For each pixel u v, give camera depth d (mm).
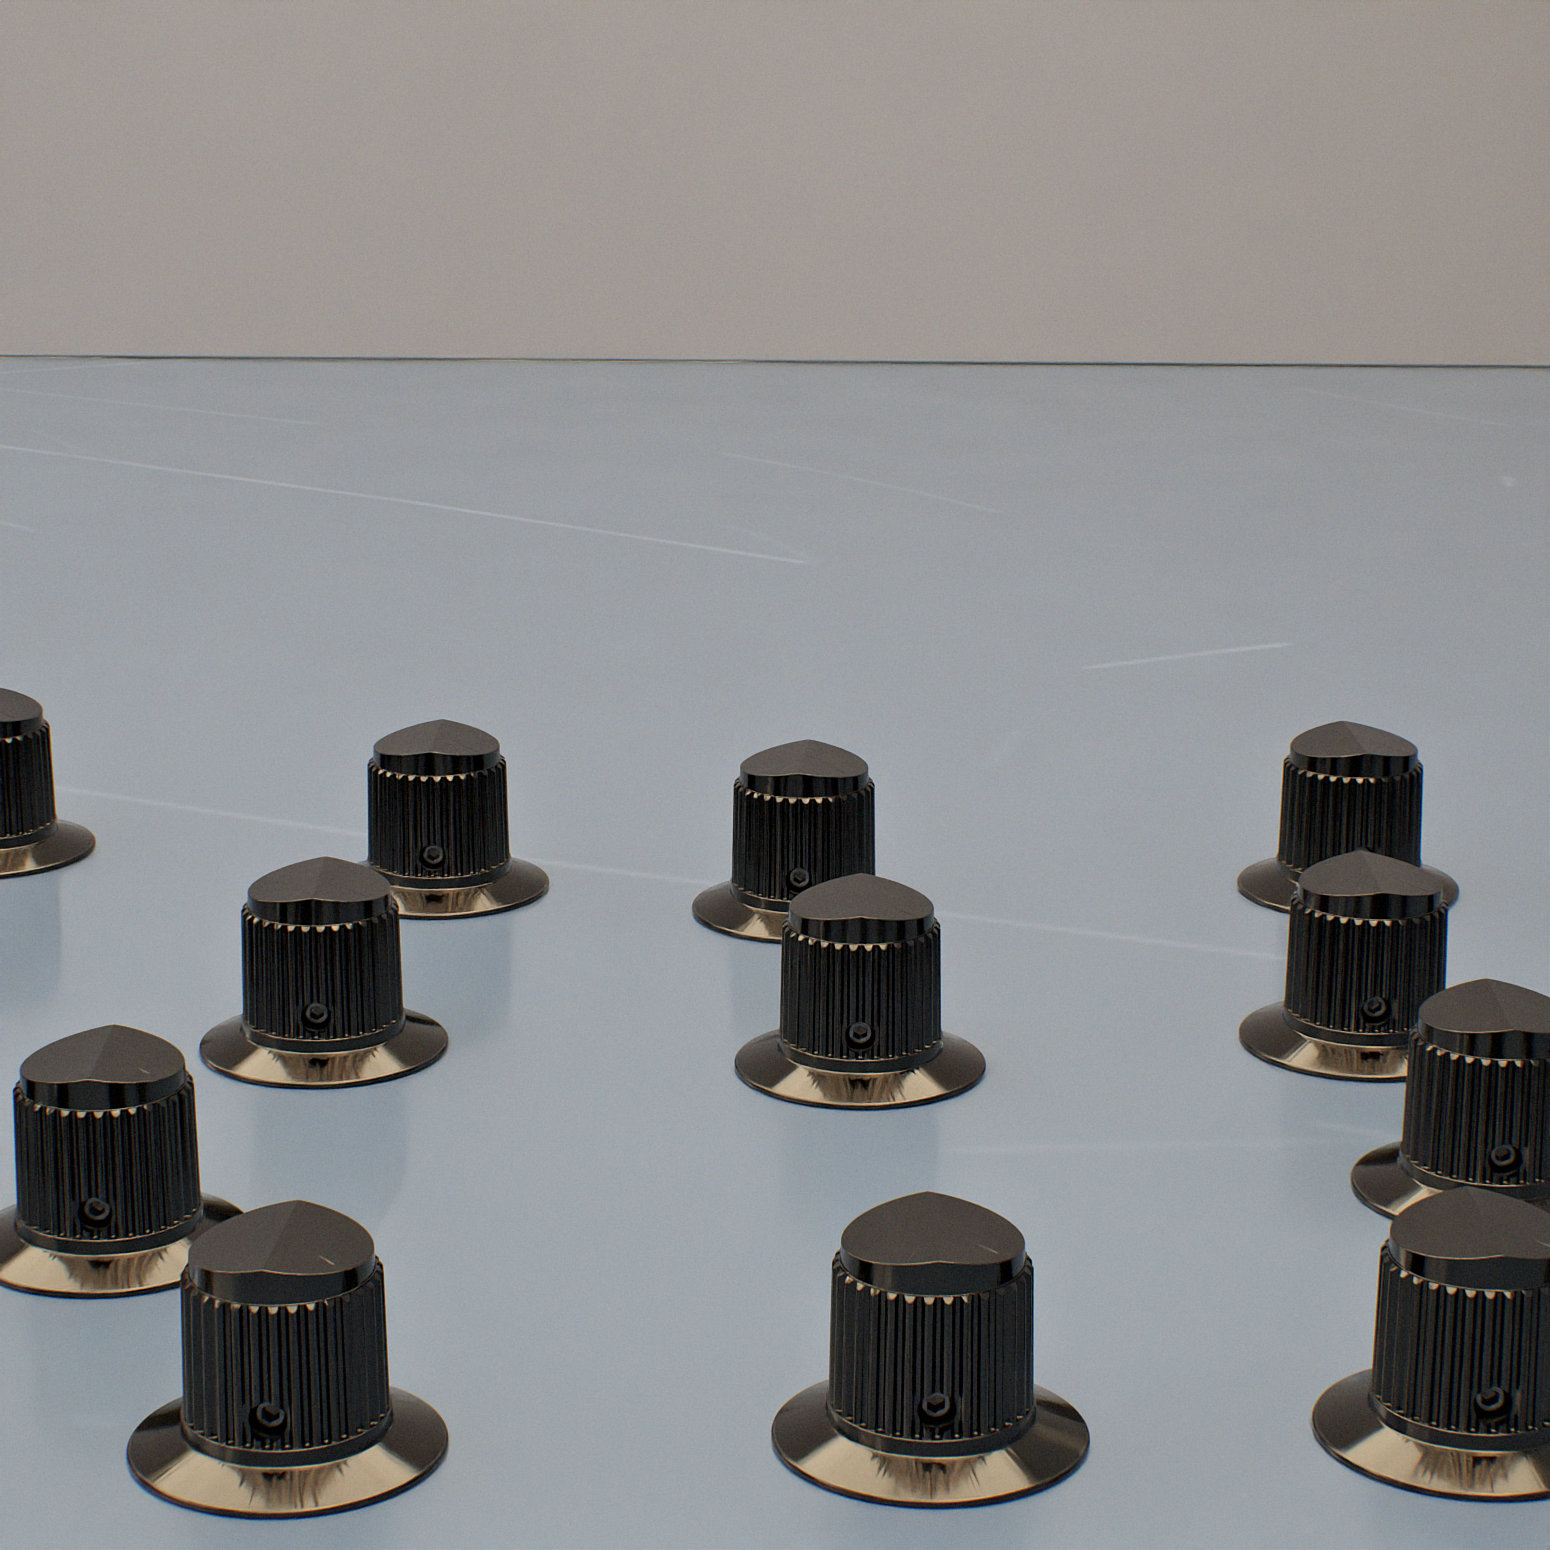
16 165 1193
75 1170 515
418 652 847
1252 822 723
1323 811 670
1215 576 918
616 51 1176
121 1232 517
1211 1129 571
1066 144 1178
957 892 681
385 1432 464
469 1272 520
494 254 1195
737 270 1193
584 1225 536
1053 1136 568
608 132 1183
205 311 1203
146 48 1182
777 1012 621
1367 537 959
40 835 699
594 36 1175
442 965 643
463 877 672
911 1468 457
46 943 654
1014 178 1182
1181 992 630
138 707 803
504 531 966
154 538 958
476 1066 597
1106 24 1168
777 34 1173
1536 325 1188
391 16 1176
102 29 1181
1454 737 780
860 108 1178
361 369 1189
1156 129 1176
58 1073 516
